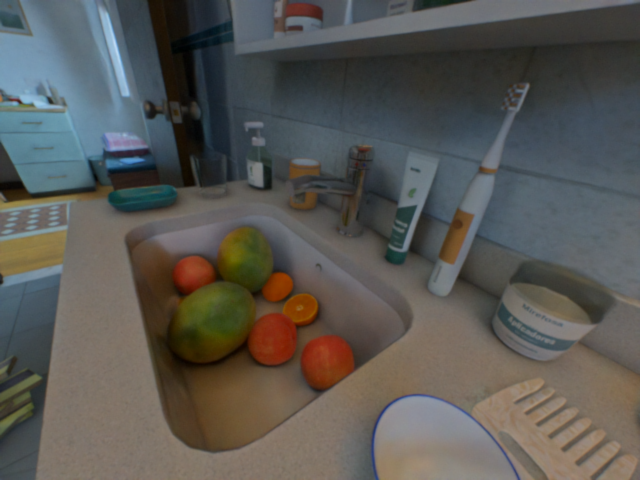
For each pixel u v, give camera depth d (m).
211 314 0.350
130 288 0.332
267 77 0.714
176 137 0.817
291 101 0.655
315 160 0.579
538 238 0.322
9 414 0.882
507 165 0.328
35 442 0.876
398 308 0.365
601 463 0.196
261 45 0.476
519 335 0.273
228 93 0.948
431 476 0.175
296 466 0.186
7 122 2.188
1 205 2.361
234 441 0.341
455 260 0.325
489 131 0.334
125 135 2.428
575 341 0.254
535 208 0.317
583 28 0.206
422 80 0.385
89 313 0.293
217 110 1.078
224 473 0.180
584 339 0.299
